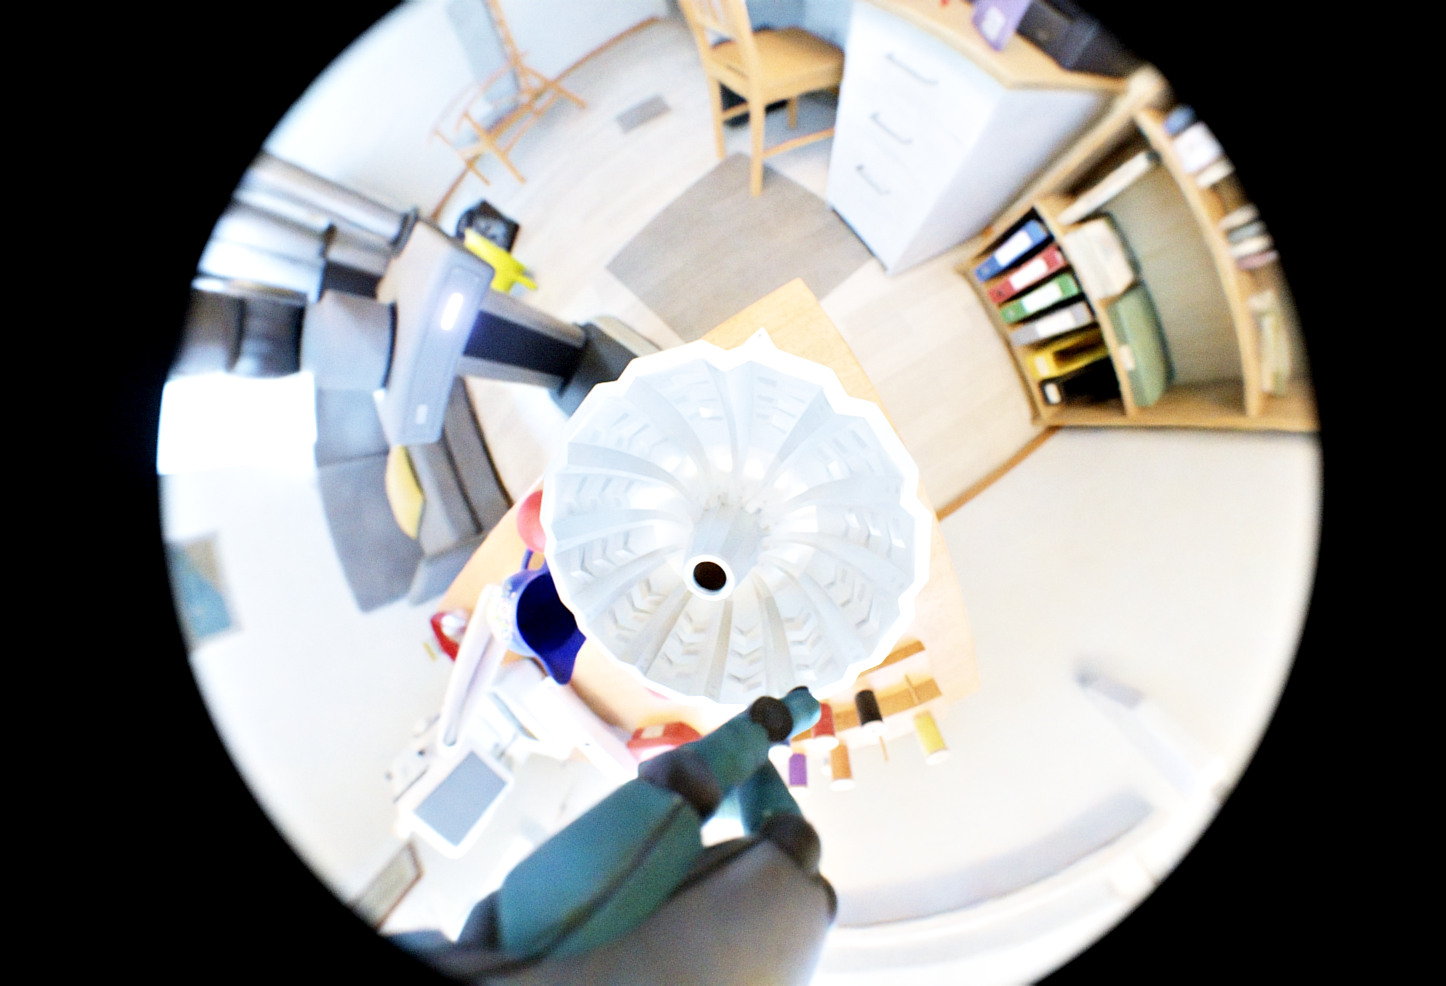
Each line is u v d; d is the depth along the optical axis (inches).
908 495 4.59
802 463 7.70
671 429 6.98
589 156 31.55
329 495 19.41
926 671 8.10
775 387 5.19
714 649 7.59
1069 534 15.02
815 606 7.45
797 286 7.28
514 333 18.77
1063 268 16.38
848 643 5.96
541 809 14.10
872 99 9.94
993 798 5.38
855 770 11.77
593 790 16.67
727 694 6.49
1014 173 10.73
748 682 6.68
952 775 7.96
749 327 7.75
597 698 12.31
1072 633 9.33
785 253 31.80
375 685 18.06
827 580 7.76
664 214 32.86
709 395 6.30
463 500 34.83
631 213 33.45
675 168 30.70
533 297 38.82
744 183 30.06
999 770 6.46
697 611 8.77
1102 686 5.09
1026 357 25.33
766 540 7.96
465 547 31.70
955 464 33.07
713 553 5.44
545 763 22.02
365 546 24.17
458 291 6.92
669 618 8.13
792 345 7.65
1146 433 12.12
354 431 26.31
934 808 6.82
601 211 33.96
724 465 8.31
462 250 5.97
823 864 6.48
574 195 33.82
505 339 18.30
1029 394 28.05
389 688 20.29
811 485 7.95
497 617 7.02
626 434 6.58
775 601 8.71
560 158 32.15
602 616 6.96
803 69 10.92
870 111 11.20
